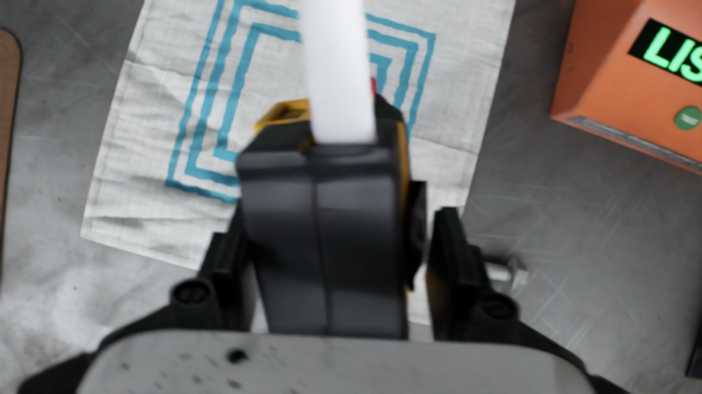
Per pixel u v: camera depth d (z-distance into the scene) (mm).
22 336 378
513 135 408
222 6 387
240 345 95
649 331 422
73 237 381
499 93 407
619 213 417
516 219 409
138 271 386
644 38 314
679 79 329
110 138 381
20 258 377
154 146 384
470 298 136
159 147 385
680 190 422
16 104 375
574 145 413
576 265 414
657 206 420
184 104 386
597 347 417
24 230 377
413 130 400
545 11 409
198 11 385
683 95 337
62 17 377
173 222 386
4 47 370
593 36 356
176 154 386
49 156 378
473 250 158
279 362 93
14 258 377
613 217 417
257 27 389
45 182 378
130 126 383
